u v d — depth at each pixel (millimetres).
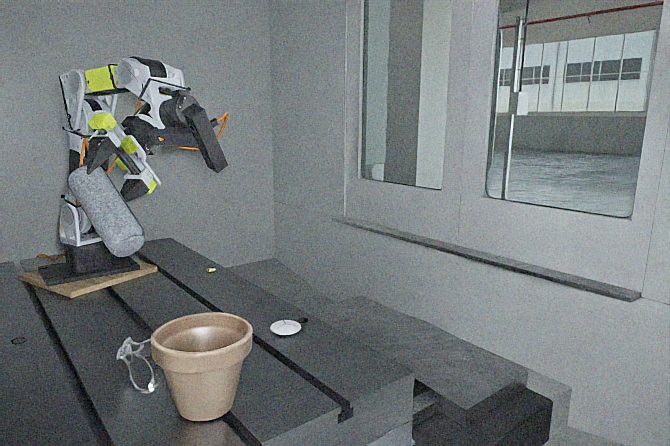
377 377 648
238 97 2042
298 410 573
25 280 1002
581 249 1174
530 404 1137
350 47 1729
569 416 1227
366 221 1787
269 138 2171
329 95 1815
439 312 1526
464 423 1050
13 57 1535
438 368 1198
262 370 663
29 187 1625
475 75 1341
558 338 1222
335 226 1894
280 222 2218
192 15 1862
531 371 1285
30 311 857
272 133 2170
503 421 1072
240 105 2054
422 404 1079
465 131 1392
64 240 1007
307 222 2044
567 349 1207
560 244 1214
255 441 527
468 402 1069
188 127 809
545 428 1153
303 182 2028
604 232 1127
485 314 1388
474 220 1409
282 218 2200
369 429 624
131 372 656
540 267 1224
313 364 680
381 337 1341
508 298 1321
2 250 1609
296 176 2063
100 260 1022
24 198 1622
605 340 1130
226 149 2050
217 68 1962
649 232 1052
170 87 844
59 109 1640
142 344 654
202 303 949
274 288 2020
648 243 1057
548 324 1238
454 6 1365
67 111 915
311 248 2047
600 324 1135
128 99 1771
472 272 1405
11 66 1536
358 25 1681
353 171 1807
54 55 1603
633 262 1086
